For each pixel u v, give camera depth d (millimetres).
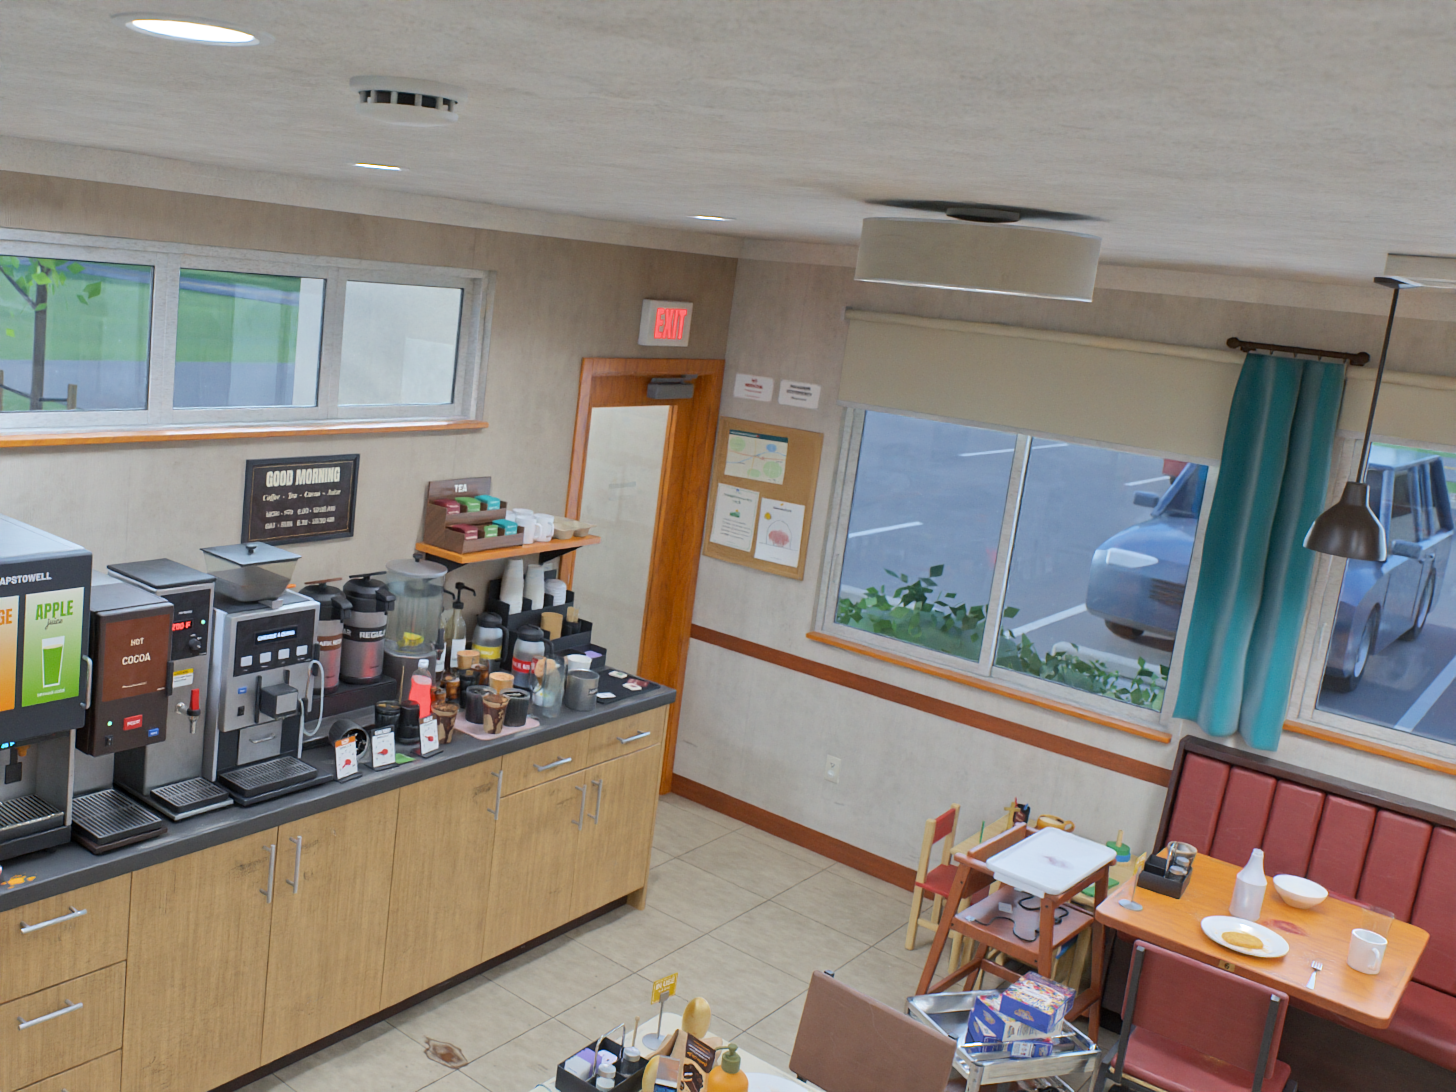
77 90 1985
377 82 1467
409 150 2524
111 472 3841
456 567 4769
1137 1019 3541
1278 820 4510
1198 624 4686
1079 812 5091
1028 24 870
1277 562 4500
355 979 4063
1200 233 2667
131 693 3308
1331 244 2547
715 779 6240
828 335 5698
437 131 2071
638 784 5018
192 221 3878
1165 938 3733
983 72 1073
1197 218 2300
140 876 3391
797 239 5370
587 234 5156
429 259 4594
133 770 3637
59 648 3132
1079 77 1046
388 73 1439
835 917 5303
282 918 3786
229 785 3691
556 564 5443
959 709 5397
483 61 1282
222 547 3835
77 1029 3339
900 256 2587
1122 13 806
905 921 5323
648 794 5083
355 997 4079
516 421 5090
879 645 5680
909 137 1567
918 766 5538
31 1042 3245
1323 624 4494
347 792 3848
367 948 4075
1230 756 4610
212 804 3603
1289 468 4468
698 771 6303
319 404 4466
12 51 1572
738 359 6010
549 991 4570
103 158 3589
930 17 883
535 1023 4370
